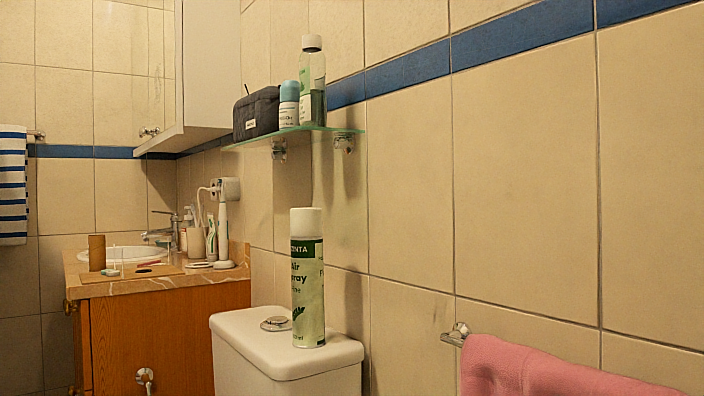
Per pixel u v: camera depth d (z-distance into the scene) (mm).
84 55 1831
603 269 456
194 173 1760
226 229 1281
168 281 1158
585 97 469
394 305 743
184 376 1179
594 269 465
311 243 762
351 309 849
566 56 485
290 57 1042
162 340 1151
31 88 1732
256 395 770
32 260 1733
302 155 1002
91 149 1846
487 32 573
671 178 403
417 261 694
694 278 388
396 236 735
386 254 757
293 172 1040
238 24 1309
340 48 863
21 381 1707
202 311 1206
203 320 1208
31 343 1728
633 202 431
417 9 681
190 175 1811
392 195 742
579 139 475
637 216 428
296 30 1014
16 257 1704
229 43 1294
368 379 808
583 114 471
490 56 570
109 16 1881
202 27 1253
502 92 557
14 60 1701
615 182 445
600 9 452
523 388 482
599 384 415
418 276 692
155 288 1141
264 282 1197
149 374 1123
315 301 765
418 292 693
